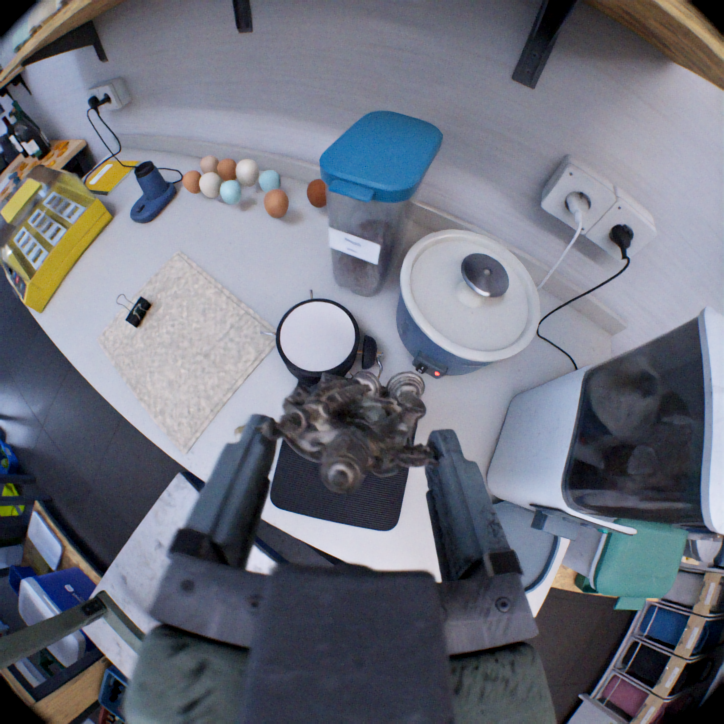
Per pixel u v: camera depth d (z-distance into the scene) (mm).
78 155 675
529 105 254
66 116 523
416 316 336
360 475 81
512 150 328
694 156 158
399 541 359
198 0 201
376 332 456
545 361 463
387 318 465
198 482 467
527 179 356
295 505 362
